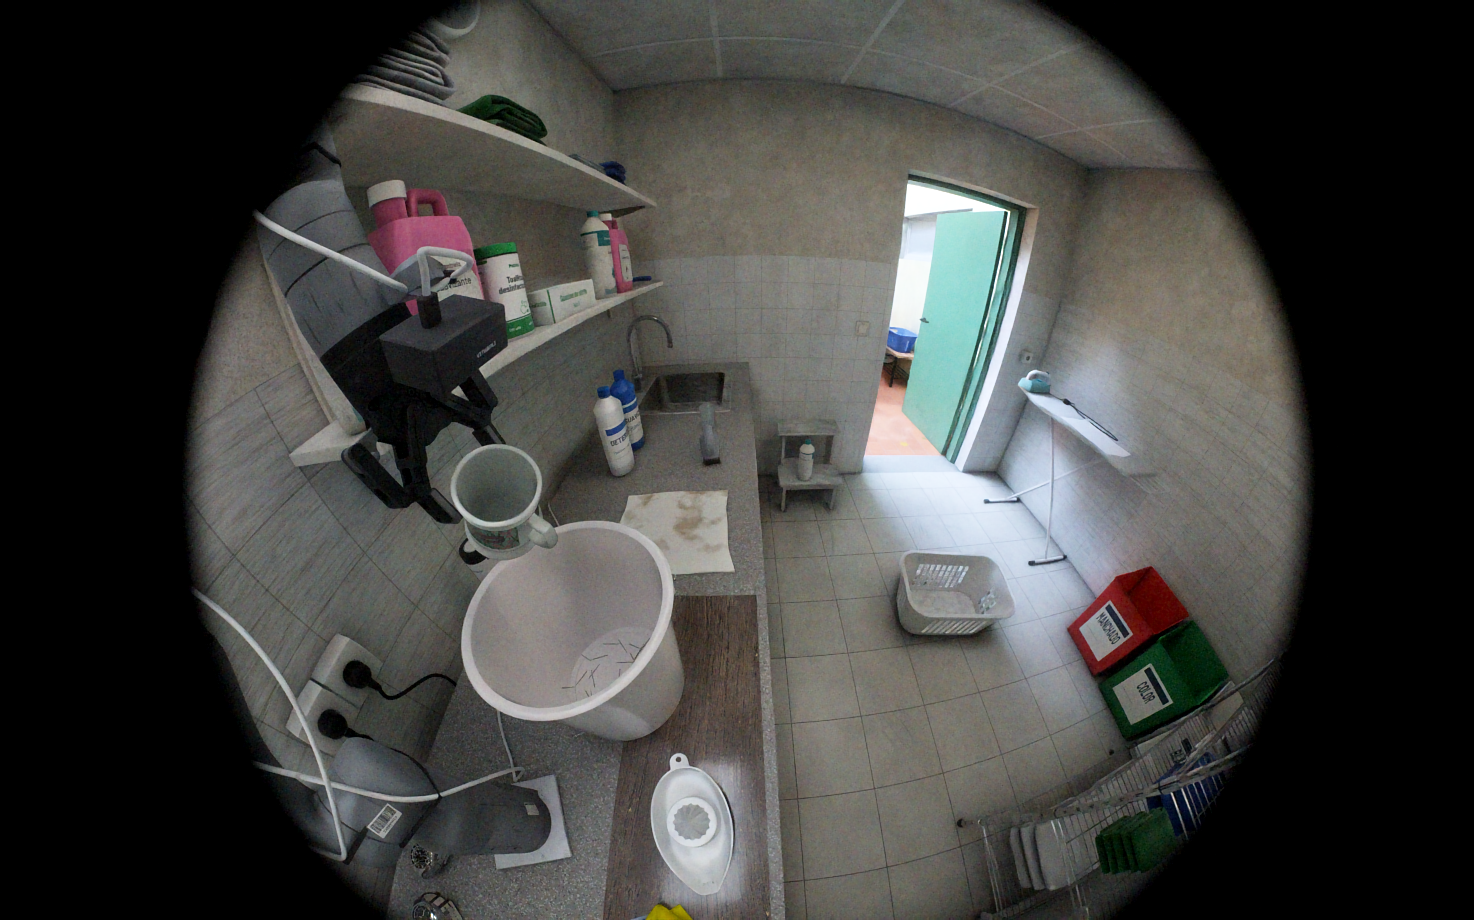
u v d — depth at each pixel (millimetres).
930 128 1085
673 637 421
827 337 1873
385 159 195
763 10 510
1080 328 1497
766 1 465
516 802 274
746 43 703
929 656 1365
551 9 359
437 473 519
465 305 152
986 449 2397
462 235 307
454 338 134
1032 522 2032
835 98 1036
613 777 384
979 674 1257
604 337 1360
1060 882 373
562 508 868
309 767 154
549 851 277
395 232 212
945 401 2586
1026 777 856
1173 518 986
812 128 1146
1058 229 1313
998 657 1307
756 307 1758
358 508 339
